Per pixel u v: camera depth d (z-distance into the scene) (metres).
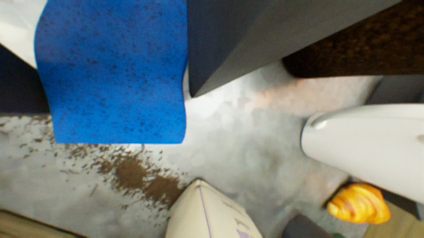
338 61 0.076
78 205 0.072
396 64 0.060
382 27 0.051
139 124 0.054
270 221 0.137
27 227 0.062
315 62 0.087
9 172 0.060
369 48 0.060
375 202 0.155
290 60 0.103
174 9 0.054
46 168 0.065
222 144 0.103
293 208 0.150
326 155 0.115
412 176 0.071
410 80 0.160
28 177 0.063
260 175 0.123
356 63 0.071
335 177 0.178
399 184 0.077
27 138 0.061
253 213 0.126
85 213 0.074
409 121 0.080
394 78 0.177
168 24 0.054
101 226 0.078
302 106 0.134
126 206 0.080
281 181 0.136
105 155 0.074
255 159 0.118
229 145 0.105
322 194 0.170
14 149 0.060
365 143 0.089
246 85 0.104
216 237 0.053
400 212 0.238
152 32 0.052
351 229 0.221
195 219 0.062
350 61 0.072
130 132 0.053
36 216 0.066
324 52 0.077
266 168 0.125
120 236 0.082
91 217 0.075
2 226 0.057
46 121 0.062
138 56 0.051
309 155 0.137
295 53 0.094
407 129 0.077
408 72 0.064
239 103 0.104
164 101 0.057
